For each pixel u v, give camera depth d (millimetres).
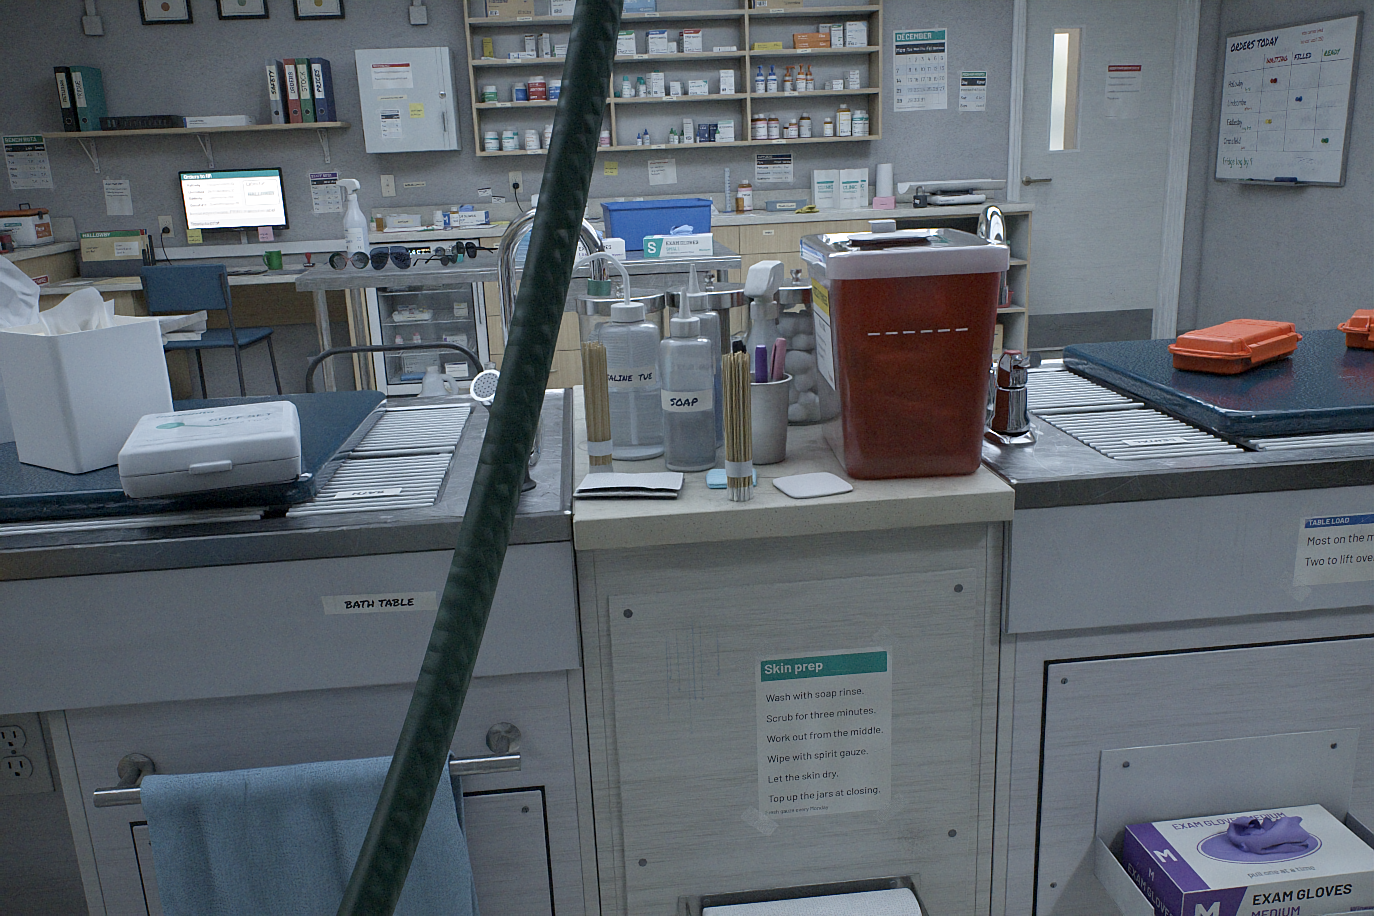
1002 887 1332
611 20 323
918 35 6168
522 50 5983
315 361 2769
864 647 1225
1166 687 1275
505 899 1264
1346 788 1332
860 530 1165
